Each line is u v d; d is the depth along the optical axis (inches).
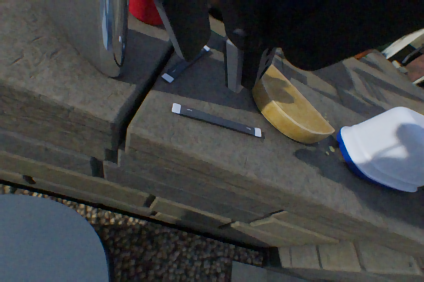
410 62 169.01
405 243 10.90
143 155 7.83
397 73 156.48
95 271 8.89
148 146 7.18
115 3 5.15
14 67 5.92
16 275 7.89
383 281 17.05
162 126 7.16
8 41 6.28
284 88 10.39
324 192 9.12
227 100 9.64
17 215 8.79
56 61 6.63
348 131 11.67
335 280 23.27
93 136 7.28
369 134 10.53
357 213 9.36
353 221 9.70
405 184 11.00
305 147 10.40
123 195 16.79
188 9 3.11
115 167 12.44
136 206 19.57
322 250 18.77
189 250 21.43
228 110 9.27
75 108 6.15
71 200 21.14
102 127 6.68
